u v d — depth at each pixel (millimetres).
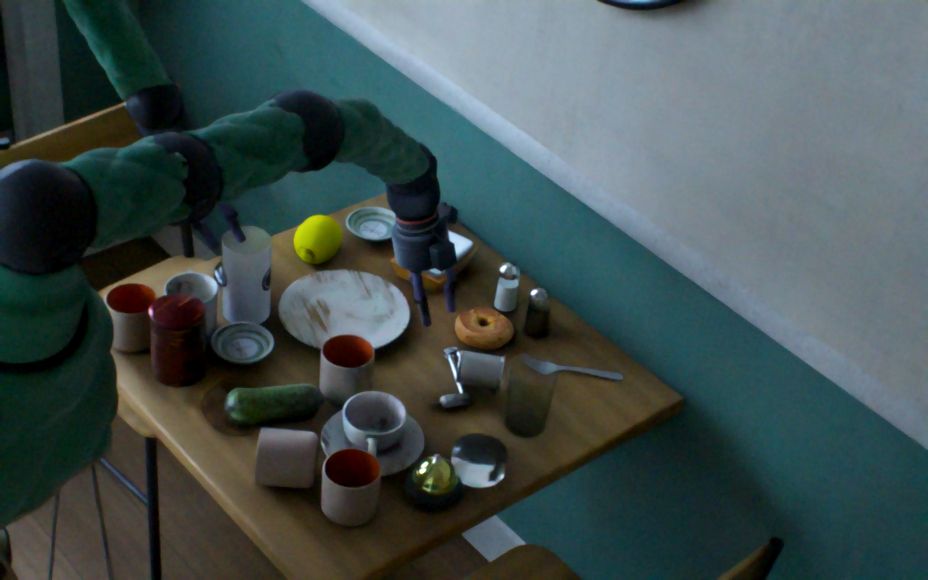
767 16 1995
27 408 1667
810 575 2315
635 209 2332
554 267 2543
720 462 2386
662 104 2206
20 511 1772
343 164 2951
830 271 2066
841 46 1918
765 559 2025
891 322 2014
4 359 1622
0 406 1639
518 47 2414
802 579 2332
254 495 2111
